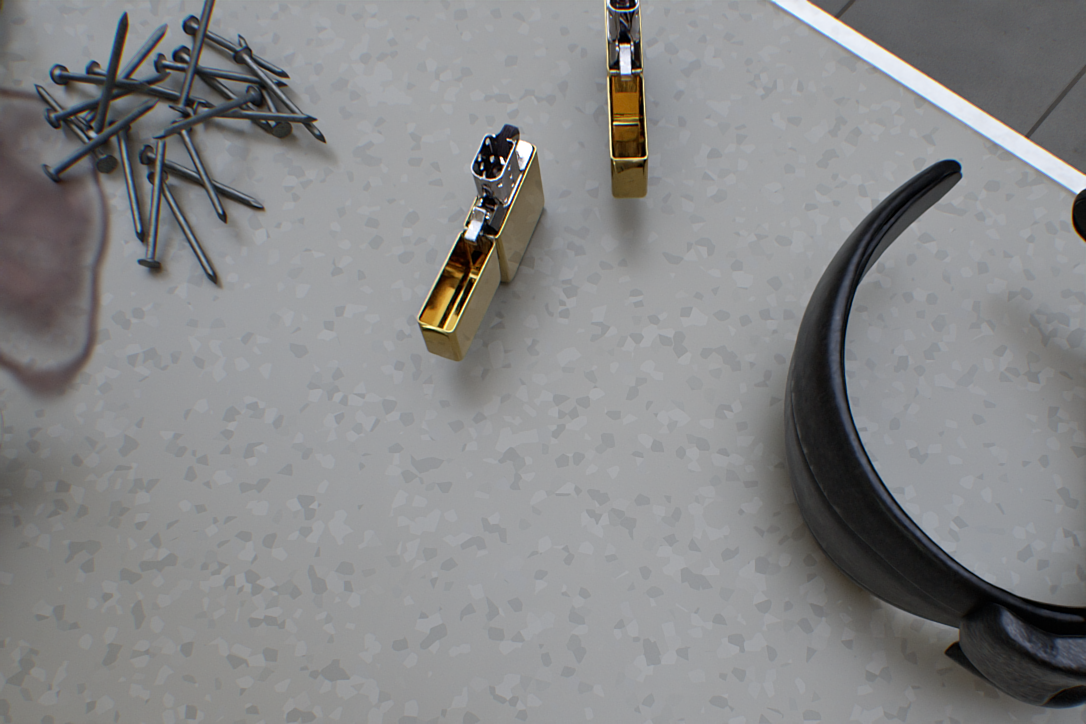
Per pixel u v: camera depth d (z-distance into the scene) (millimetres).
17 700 302
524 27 372
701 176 356
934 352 338
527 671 307
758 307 342
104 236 345
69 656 306
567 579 315
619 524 320
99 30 369
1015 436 330
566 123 361
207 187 343
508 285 343
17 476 322
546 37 371
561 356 336
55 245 344
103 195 349
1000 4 1259
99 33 369
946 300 343
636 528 320
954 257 348
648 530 320
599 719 303
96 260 343
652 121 362
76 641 307
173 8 372
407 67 366
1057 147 1203
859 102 365
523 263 345
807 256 347
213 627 309
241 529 318
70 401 329
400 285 342
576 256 346
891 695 306
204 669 306
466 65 367
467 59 368
